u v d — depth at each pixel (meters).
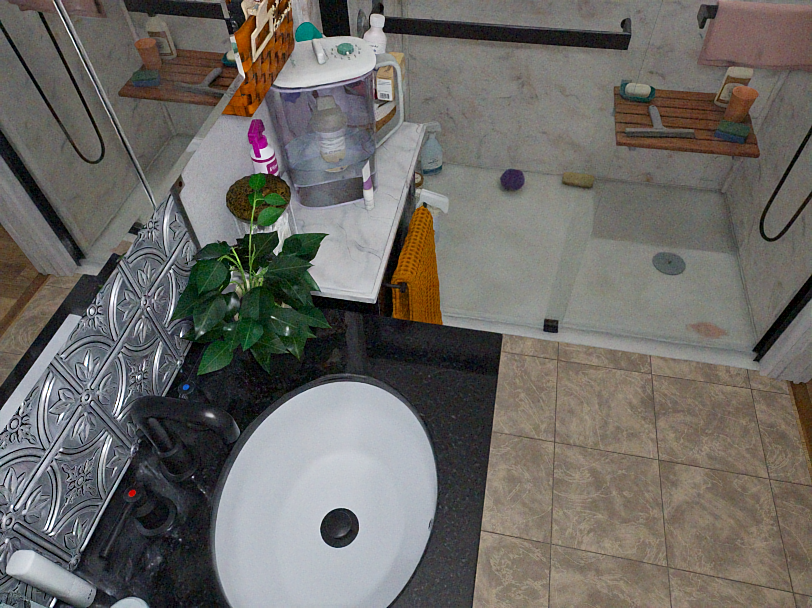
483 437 0.852
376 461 0.979
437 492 0.804
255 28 0.807
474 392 0.899
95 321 0.721
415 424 0.921
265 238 0.917
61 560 0.726
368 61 0.971
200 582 0.737
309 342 0.964
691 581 1.570
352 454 0.989
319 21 1.341
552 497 1.719
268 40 0.852
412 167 1.243
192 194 0.909
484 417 0.872
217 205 0.992
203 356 0.771
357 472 0.975
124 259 0.762
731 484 1.732
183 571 0.746
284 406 0.929
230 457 0.842
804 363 1.867
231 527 0.855
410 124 1.328
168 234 0.851
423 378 0.917
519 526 1.666
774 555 1.608
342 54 0.980
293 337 0.819
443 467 0.824
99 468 0.770
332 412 0.983
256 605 0.810
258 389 0.910
